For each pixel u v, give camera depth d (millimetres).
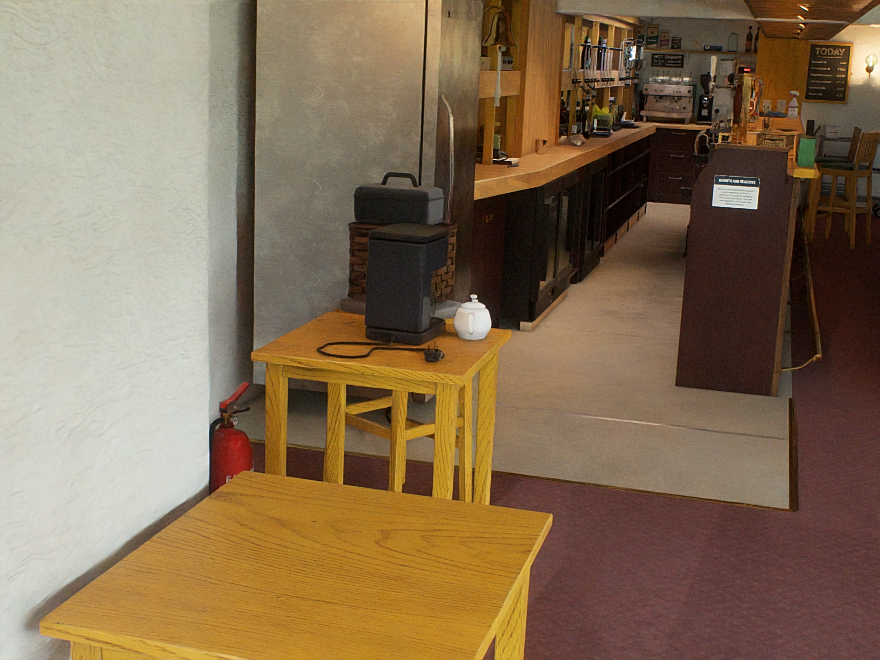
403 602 1840
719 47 13882
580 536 4067
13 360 1672
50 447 1779
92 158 1815
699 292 5899
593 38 10298
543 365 6324
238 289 5245
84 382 1853
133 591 1836
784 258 5796
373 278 3471
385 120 4859
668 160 13859
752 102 8867
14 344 1672
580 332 7128
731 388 5952
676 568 3839
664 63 14205
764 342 5862
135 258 1968
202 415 2267
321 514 2176
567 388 5899
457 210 5258
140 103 1932
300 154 4988
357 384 3286
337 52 4856
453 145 4857
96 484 1915
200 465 2278
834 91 13749
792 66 12317
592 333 7116
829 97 13777
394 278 3447
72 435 1834
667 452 4987
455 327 3575
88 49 1769
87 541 1907
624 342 6921
